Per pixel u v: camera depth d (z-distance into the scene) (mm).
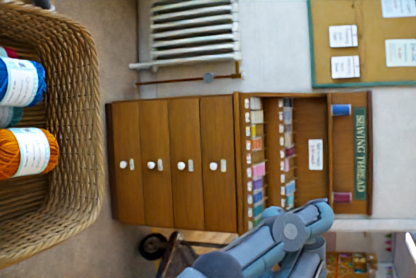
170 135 1900
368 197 1979
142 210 1987
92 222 622
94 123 652
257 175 1810
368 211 1981
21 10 483
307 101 2081
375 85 1942
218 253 166
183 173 1888
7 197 582
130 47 2349
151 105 1928
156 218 1960
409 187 1922
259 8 2158
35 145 486
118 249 2163
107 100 2112
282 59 2132
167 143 1909
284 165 1927
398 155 1937
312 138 2084
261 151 1922
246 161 1774
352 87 2005
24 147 466
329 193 1969
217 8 2116
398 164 1939
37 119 663
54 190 673
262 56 2172
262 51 2170
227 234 4185
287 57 2121
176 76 2370
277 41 2135
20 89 471
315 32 2044
